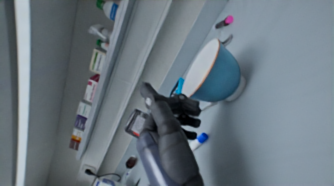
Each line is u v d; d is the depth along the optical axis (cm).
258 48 22.6
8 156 63.5
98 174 113.5
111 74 67.1
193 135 19.2
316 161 10.6
